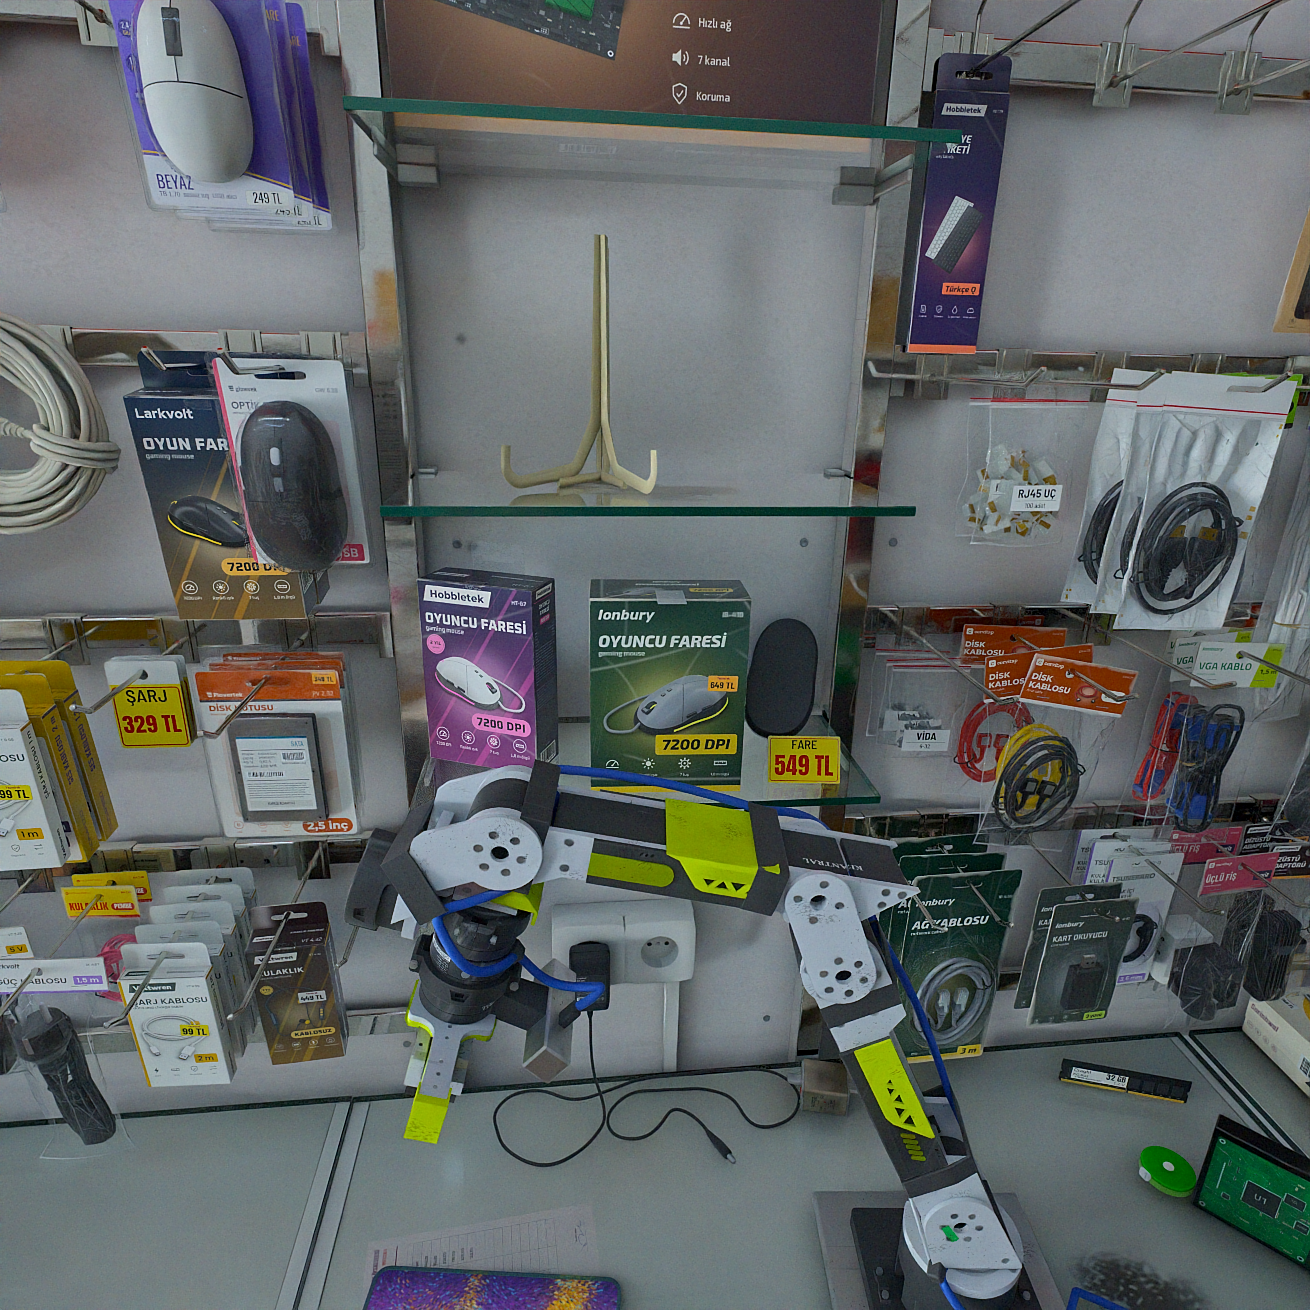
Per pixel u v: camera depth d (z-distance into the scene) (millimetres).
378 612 759
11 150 633
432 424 733
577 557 788
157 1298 729
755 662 802
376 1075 961
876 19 576
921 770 910
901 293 742
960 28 679
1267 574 879
